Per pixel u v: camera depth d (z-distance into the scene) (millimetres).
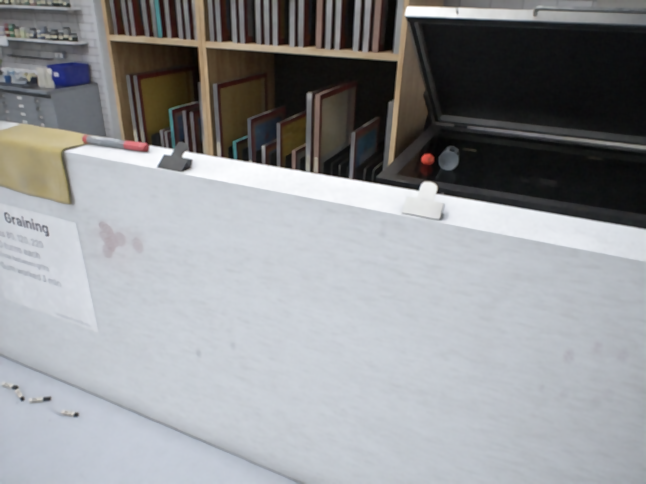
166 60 4728
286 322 808
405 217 644
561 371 638
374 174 3708
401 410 779
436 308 679
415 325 704
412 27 2596
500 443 723
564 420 664
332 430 863
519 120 3528
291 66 4652
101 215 895
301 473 948
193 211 797
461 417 735
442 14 2452
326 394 835
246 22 3556
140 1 3940
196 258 836
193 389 986
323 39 3376
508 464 732
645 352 583
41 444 1024
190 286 870
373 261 691
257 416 935
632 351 589
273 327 824
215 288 846
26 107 5484
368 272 702
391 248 671
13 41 6063
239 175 774
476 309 654
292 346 823
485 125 3671
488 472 754
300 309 784
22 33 5706
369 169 3799
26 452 1006
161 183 802
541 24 2298
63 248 981
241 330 860
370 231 674
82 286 1005
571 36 2407
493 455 738
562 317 609
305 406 868
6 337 1227
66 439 1037
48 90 5227
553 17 2267
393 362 747
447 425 752
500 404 697
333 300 749
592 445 661
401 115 3407
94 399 1141
